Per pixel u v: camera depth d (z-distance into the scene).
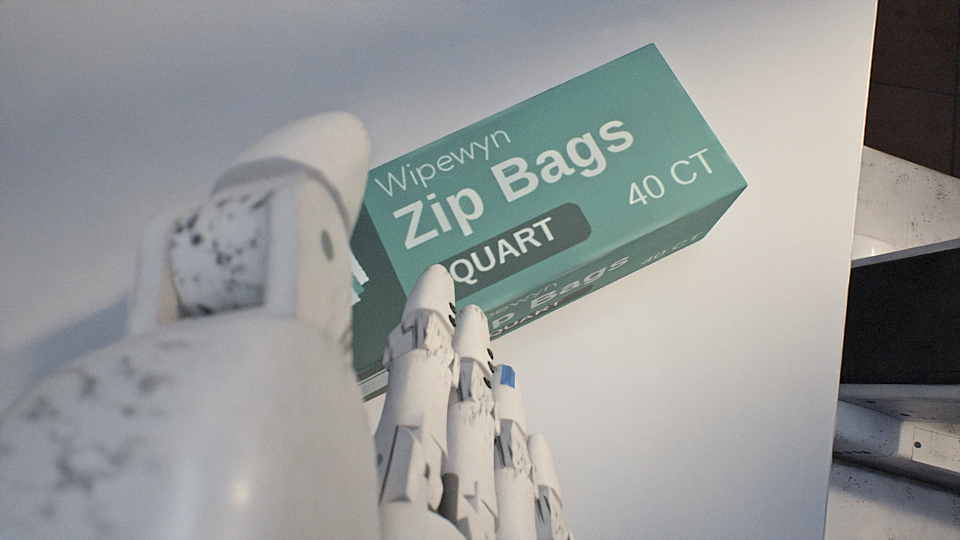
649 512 0.262
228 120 0.328
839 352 0.277
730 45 0.326
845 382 0.523
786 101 0.315
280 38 0.341
